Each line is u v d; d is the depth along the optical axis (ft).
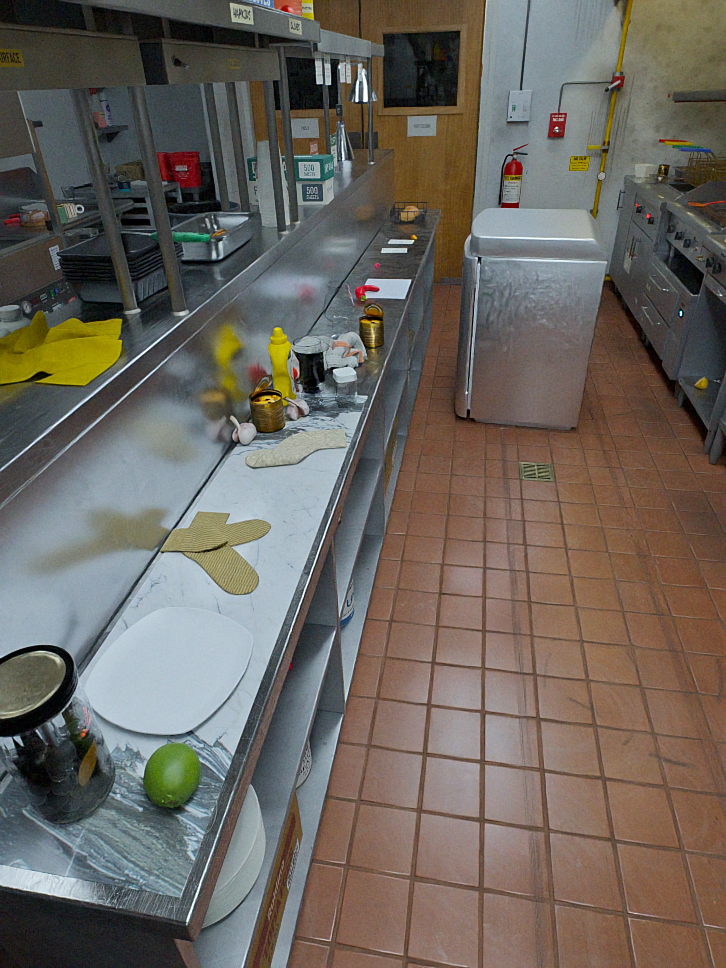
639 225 14.159
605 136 15.262
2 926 2.351
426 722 5.949
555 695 6.159
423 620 7.053
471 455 10.056
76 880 2.104
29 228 12.160
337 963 4.349
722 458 9.774
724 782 5.366
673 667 6.409
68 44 2.445
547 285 9.332
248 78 4.302
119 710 2.632
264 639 2.981
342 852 4.968
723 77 14.406
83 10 2.644
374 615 7.137
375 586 7.547
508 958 4.346
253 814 3.263
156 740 2.539
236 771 2.419
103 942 2.258
